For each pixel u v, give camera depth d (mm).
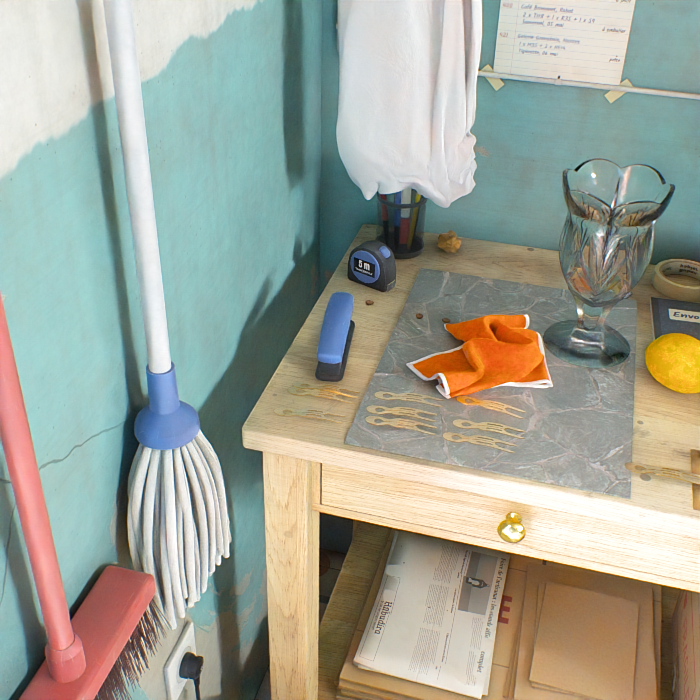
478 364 1224
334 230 1669
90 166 857
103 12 835
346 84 1261
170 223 1049
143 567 1048
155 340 950
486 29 1416
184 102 1031
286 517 1245
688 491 1081
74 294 868
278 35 1292
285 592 1326
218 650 1503
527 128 1479
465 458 1115
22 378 806
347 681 1519
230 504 1436
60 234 827
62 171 813
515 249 1569
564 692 1488
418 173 1296
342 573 1759
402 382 1241
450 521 1195
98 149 866
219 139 1147
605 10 1355
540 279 1486
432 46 1209
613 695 1480
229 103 1159
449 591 1664
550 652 1545
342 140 1304
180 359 1144
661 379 1227
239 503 1480
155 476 1009
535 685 1496
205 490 1053
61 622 852
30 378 818
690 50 1355
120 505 1045
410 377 1250
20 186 755
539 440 1147
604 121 1442
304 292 1646
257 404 1198
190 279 1132
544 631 1581
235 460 1423
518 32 1404
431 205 1594
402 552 1739
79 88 817
